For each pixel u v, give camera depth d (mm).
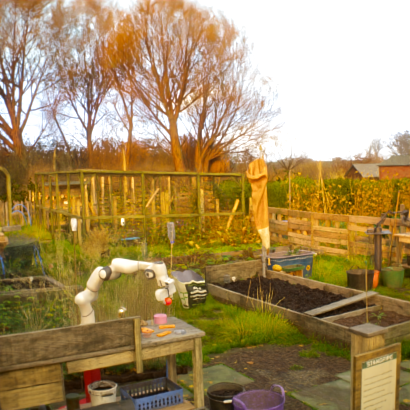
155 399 4023
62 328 3529
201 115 37637
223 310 7665
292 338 6369
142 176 14023
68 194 14627
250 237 14725
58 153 39773
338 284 8795
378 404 2195
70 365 3578
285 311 6746
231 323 7067
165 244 14193
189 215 14629
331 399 4628
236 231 15189
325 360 5632
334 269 10148
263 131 41680
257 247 12759
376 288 8825
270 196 17604
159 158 39882
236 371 5441
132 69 35881
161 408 4061
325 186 18167
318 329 6220
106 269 4349
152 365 5361
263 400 4201
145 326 4240
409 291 8479
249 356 5876
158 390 4363
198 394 4059
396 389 2250
